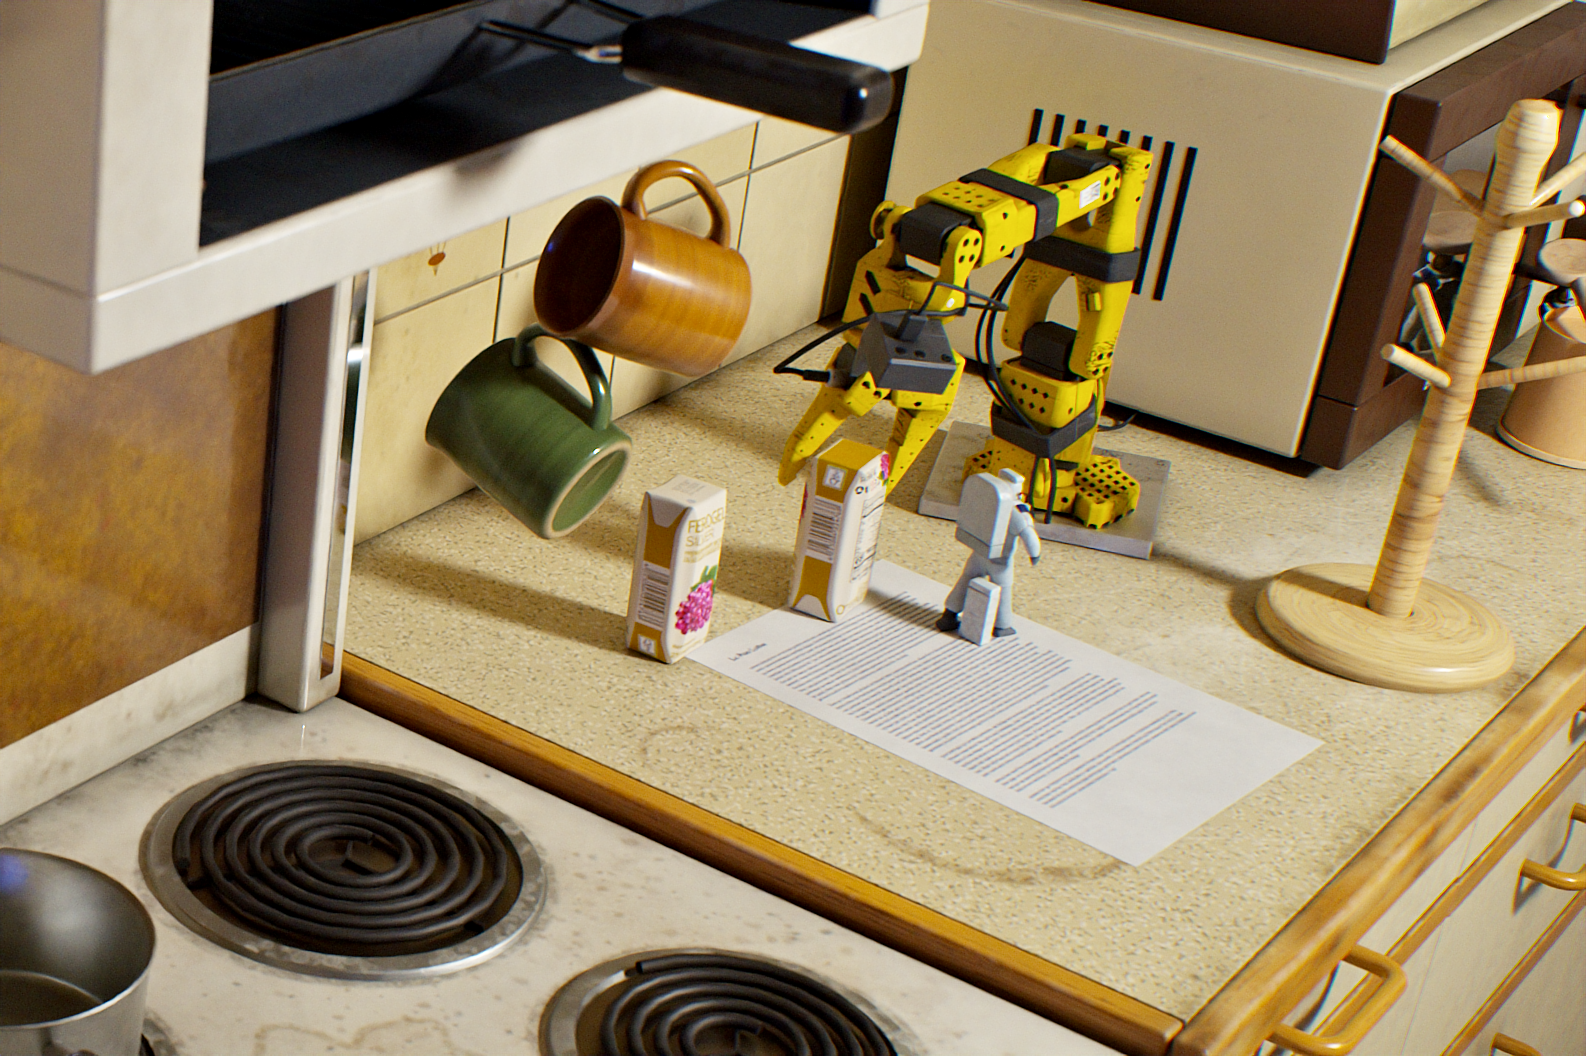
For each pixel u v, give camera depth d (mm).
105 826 1470
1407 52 1854
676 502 1583
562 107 1047
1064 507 1800
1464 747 1582
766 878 1445
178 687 1541
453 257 1711
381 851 1458
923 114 2002
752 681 1611
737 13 1178
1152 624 1698
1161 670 1644
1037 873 1438
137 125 844
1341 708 1611
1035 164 1680
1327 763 1553
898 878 1428
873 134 2085
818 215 2064
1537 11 1967
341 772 1513
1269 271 1868
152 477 1453
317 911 1387
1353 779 1538
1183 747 1562
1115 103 1903
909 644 1660
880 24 1190
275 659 1581
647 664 1625
